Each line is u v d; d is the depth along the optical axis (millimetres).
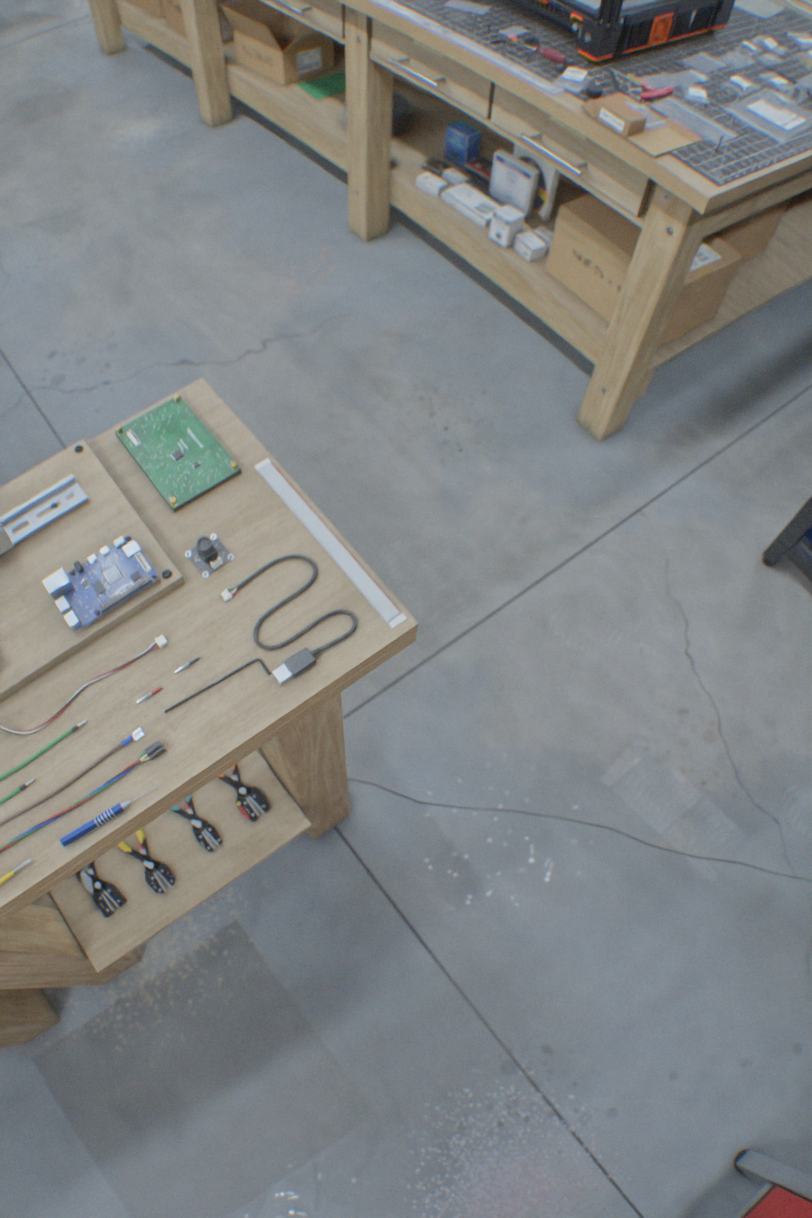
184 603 647
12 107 2548
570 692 1552
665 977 1322
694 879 1395
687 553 1687
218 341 1952
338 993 1320
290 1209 1166
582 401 1867
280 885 1400
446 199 1875
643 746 1504
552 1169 1189
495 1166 1193
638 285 1399
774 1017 1283
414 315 1989
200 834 1122
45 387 1898
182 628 638
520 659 1582
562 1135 1213
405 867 1413
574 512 1729
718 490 1761
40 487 684
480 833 1438
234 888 1397
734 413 1864
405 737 1515
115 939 1066
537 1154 1201
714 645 1594
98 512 671
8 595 638
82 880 1100
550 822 1445
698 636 1603
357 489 1753
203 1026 1296
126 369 1917
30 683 618
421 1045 1283
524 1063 1267
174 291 2039
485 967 1338
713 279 1540
